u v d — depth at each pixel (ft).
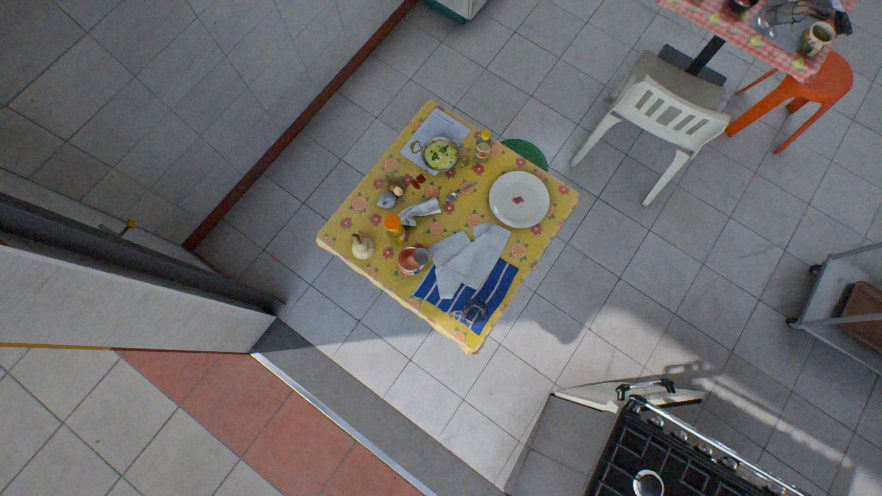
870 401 6.902
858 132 8.167
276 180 7.807
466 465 6.608
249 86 6.366
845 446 6.725
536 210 5.065
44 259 3.020
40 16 3.816
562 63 8.509
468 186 5.126
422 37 8.640
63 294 3.329
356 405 6.820
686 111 5.523
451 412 6.804
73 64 4.253
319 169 7.871
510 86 8.362
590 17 8.811
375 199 5.106
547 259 7.467
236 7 5.415
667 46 8.603
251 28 5.793
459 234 4.989
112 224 5.261
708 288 7.359
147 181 5.817
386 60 8.493
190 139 6.019
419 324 7.158
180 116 5.659
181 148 5.977
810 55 5.556
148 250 4.022
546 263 7.448
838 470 6.635
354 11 7.388
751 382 6.963
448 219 5.049
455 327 4.724
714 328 7.183
